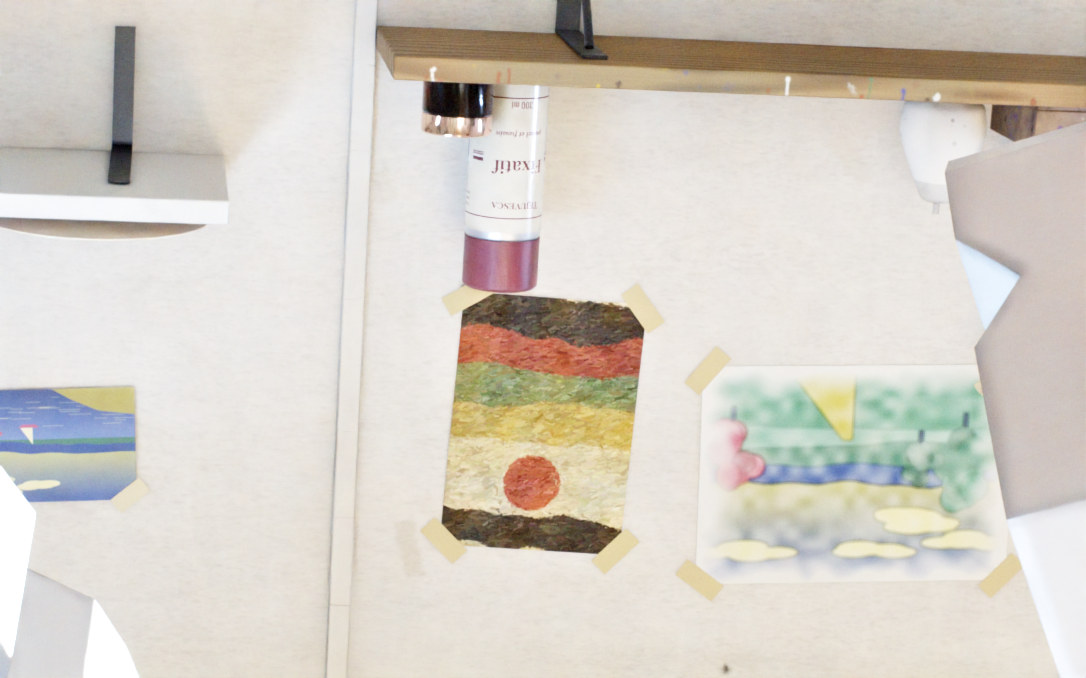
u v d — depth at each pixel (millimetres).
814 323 2607
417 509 2602
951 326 2623
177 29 2475
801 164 2570
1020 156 81
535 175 2416
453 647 2638
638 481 2622
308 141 2511
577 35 2472
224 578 2595
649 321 2585
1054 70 2459
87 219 2278
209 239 2521
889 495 2653
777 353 2609
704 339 2597
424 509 2603
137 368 2540
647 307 2582
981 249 78
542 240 2558
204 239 2521
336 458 2572
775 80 2342
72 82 2475
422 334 2565
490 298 2563
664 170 2556
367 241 2539
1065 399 73
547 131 2535
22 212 2270
